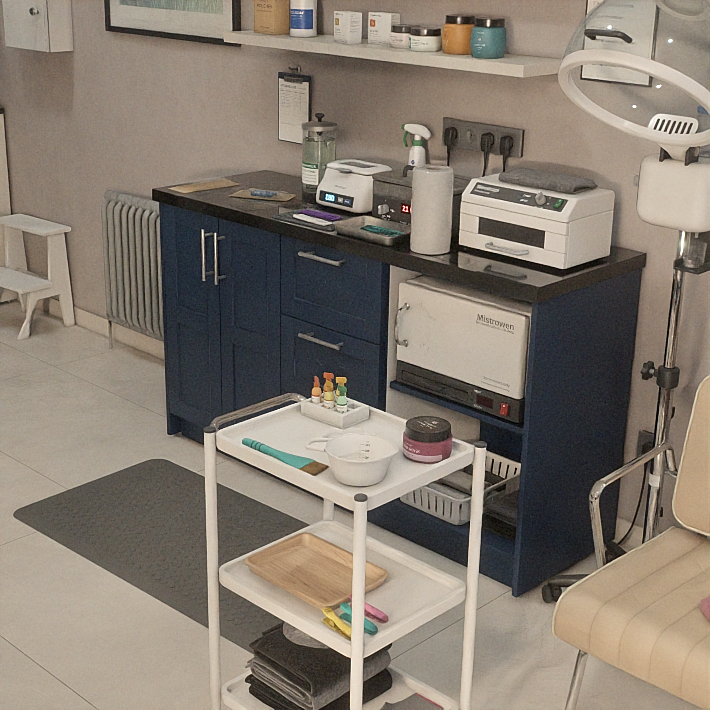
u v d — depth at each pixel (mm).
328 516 2720
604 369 3345
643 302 3395
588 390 3311
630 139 3306
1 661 3001
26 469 4049
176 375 4195
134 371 4948
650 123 2797
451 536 3501
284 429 2467
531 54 3468
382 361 3485
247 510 3781
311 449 2240
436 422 2351
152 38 4666
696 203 2779
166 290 4122
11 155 5591
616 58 2471
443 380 3360
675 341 2998
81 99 5094
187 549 3539
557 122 3459
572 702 2526
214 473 2424
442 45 3498
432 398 3407
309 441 2265
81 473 4028
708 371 3301
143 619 3193
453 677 2972
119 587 3344
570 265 3137
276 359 3795
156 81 4710
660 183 2828
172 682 2931
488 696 2902
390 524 3673
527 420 3137
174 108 4669
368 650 2259
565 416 3257
